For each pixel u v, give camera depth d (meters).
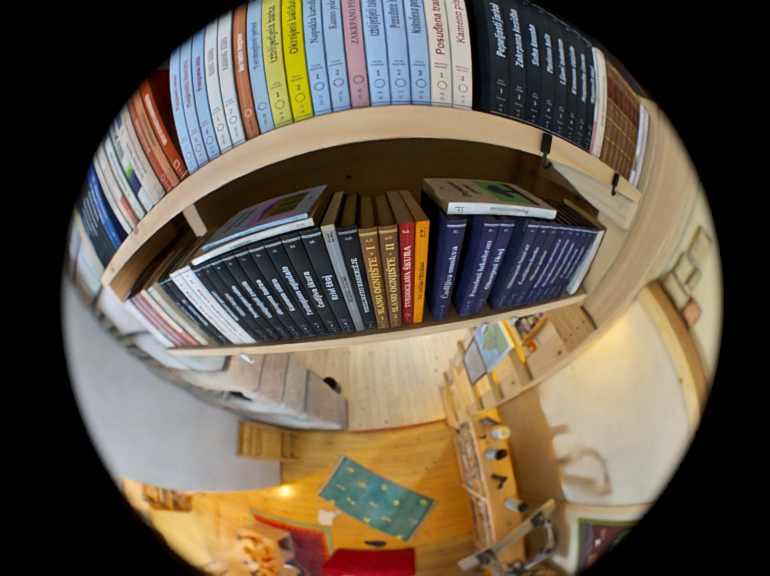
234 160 0.098
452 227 0.196
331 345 0.329
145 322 0.216
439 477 1.591
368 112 0.097
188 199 0.103
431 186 0.234
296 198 0.222
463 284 0.290
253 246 0.176
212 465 0.757
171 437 0.516
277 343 0.315
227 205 0.499
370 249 0.206
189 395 0.861
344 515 1.284
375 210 0.218
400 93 0.093
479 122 0.104
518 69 0.060
